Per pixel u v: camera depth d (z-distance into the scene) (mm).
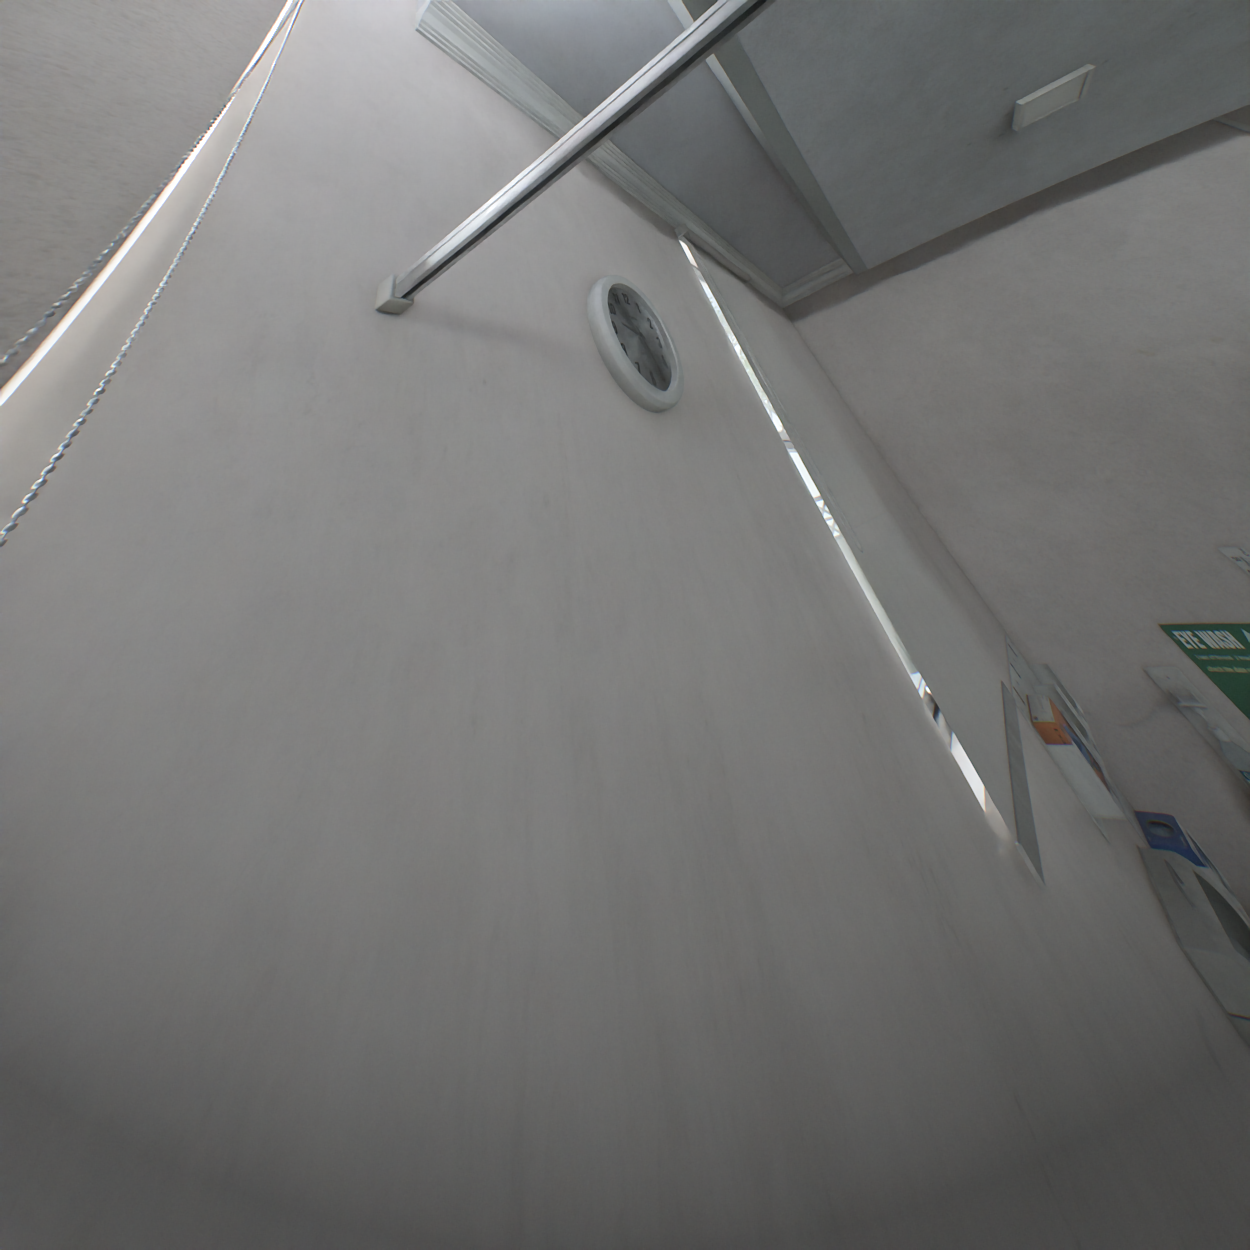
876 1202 486
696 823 498
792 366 2165
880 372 2836
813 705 754
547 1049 352
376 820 327
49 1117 244
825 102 1428
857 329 3003
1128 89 1853
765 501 1041
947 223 2434
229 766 295
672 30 1402
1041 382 2458
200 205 445
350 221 564
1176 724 2016
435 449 472
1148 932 1344
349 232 553
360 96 745
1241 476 2112
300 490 372
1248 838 1918
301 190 538
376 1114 296
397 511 414
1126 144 2213
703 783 525
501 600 445
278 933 289
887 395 2772
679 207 2116
